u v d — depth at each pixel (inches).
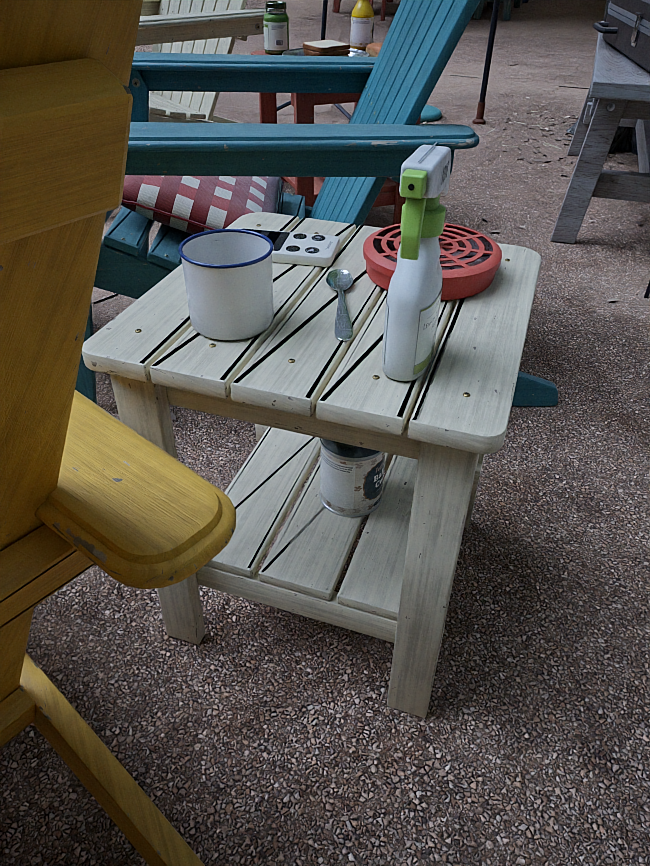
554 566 39.88
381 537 33.20
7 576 14.22
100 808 29.00
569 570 39.66
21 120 6.45
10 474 12.56
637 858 27.75
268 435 39.63
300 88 57.88
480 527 42.35
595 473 46.58
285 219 34.90
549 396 52.18
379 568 31.63
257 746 31.13
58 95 6.72
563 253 76.89
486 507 43.79
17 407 11.15
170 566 13.10
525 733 31.78
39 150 6.83
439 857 27.63
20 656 21.13
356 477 32.62
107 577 38.90
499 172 100.79
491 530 42.15
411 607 27.68
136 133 37.43
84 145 7.21
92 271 10.05
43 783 29.82
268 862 27.42
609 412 52.33
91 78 7.07
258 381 22.79
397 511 34.67
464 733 31.73
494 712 32.57
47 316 10.02
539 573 39.44
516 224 84.00
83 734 23.63
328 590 30.57
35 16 6.64
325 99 68.28
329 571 31.45
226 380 22.89
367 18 74.99
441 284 22.17
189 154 38.97
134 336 25.12
